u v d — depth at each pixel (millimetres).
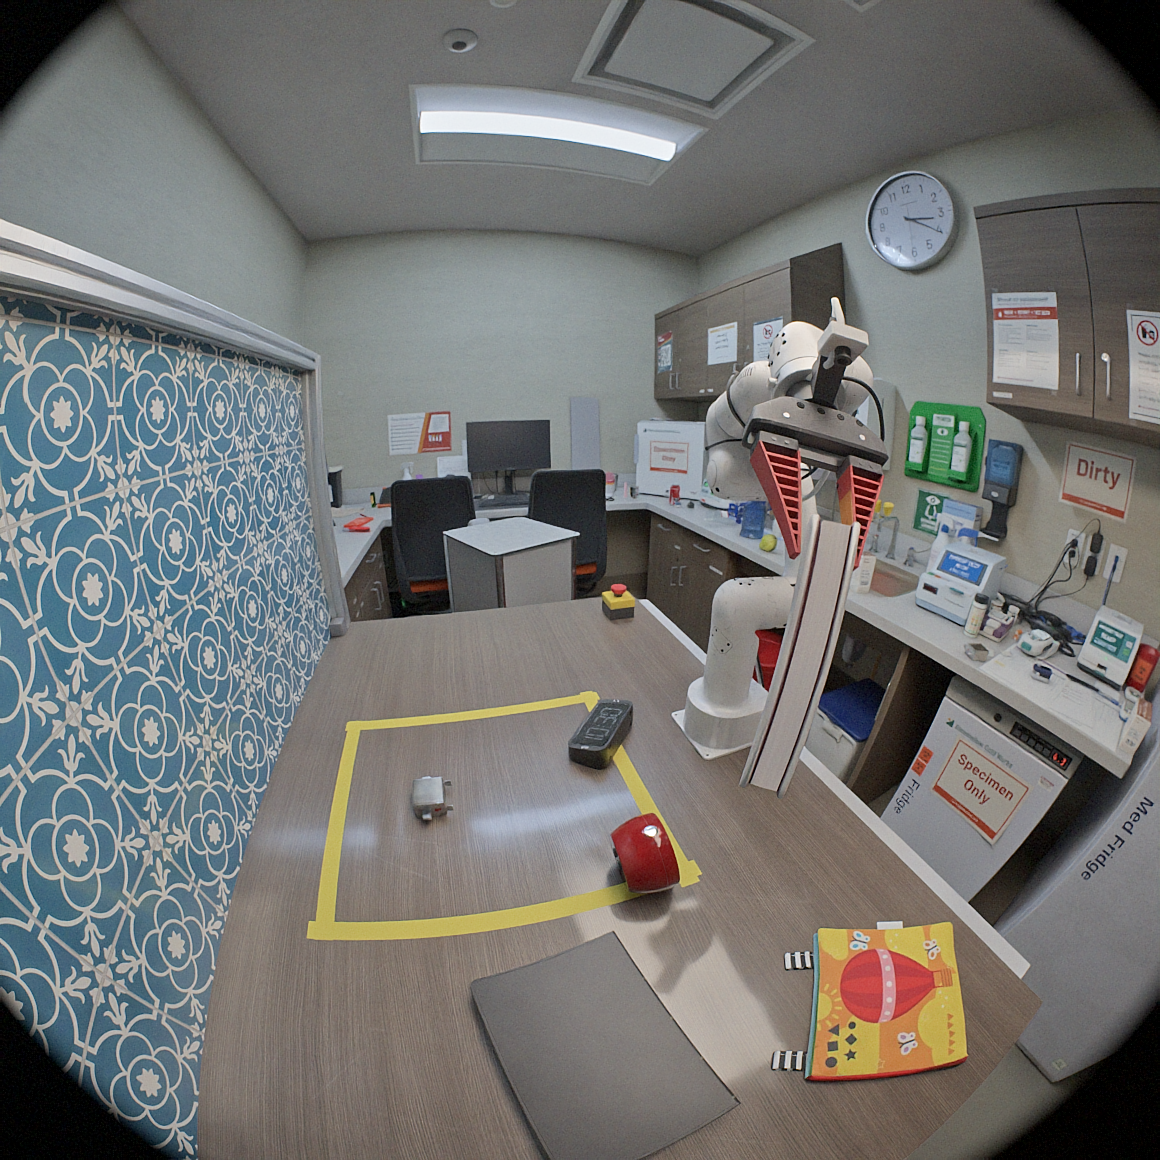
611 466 3072
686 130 1223
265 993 197
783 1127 101
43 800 102
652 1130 118
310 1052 154
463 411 2658
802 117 945
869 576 1166
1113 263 294
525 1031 217
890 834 410
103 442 227
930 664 1037
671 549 2362
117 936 106
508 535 1770
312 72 611
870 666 1761
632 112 1124
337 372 2325
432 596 2282
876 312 1462
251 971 214
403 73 762
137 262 600
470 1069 182
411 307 2336
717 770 586
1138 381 345
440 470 2680
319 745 597
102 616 226
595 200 1946
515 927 347
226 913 268
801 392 347
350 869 388
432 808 490
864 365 362
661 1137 110
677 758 618
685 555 2213
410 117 1035
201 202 798
